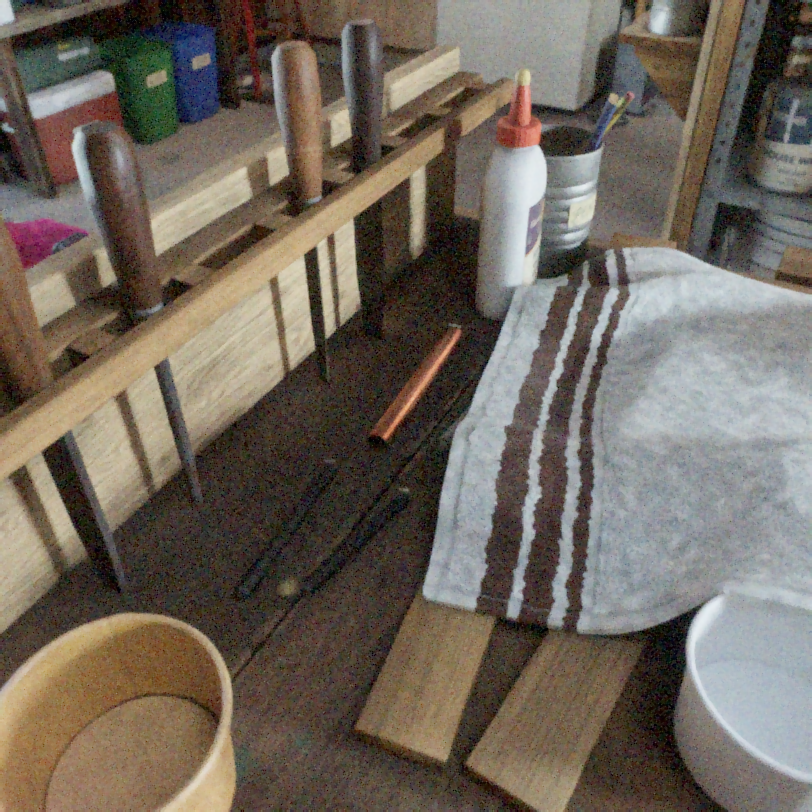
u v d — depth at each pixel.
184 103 3.381
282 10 3.617
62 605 0.429
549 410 0.531
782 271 0.696
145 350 0.370
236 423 0.546
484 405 0.531
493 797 0.345
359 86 0.488
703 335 0.575
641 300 0.591
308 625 0.416
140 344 0.365
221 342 0.504
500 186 0.566
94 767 0.345
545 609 0.402
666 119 3.399
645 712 0.375
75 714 0.354
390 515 0.469
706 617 0.352
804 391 0.524
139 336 0.367
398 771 0.355
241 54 4.093
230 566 0.448
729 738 0.305
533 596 0.408
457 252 0.732
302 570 0.445
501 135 0.563
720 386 0.531
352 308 0.645
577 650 0.388
